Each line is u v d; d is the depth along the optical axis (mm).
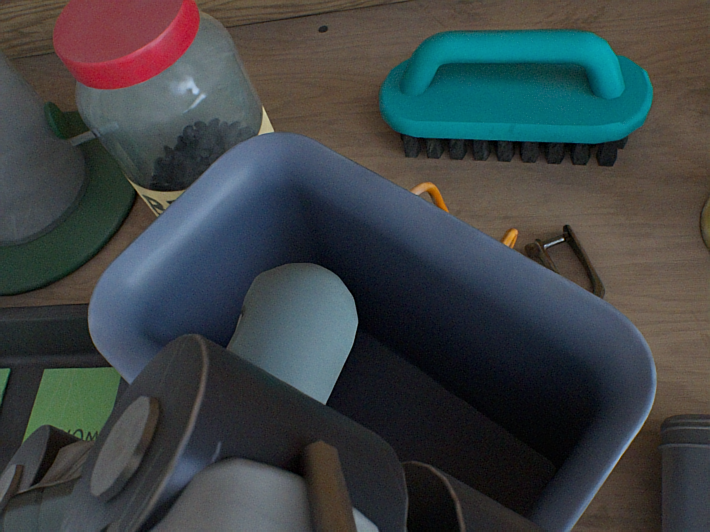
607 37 493
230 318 361
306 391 86
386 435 379
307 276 90
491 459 360
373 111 509
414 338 359
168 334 332
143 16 339
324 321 88
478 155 460
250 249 349
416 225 288
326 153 312
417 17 550
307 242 371
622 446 218
